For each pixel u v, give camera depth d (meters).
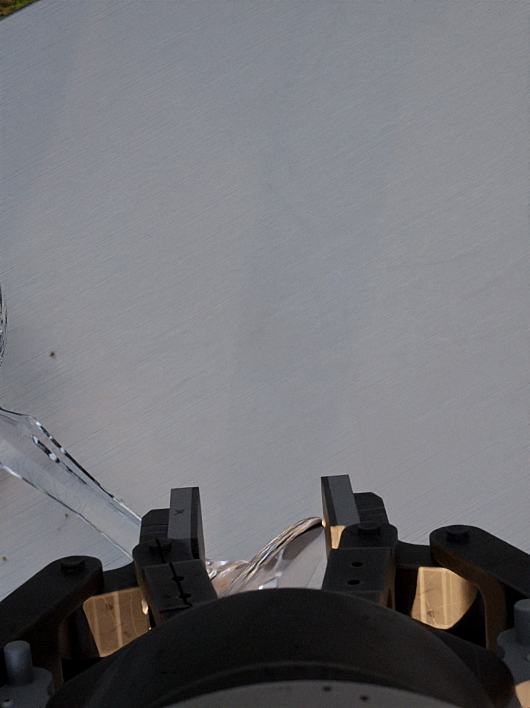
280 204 0.496
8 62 0.529
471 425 0.461
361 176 0.497
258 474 0.461
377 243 0.487
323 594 0.271
